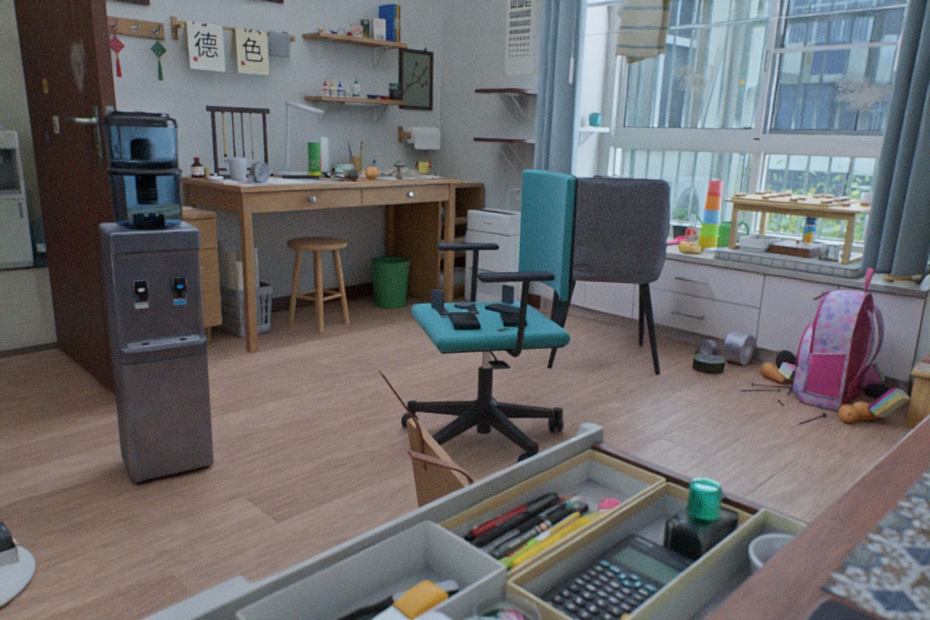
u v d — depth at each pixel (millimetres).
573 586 604
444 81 4517
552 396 2848
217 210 3669
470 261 4236
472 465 2247
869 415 2677
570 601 587
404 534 622
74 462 2207
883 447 2478
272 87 3752
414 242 4354
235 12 3544
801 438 2527
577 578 618
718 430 2571
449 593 595
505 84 4170
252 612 525
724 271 3394
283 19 3725
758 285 3290
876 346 2985
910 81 2702
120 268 1944
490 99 4269
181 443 2109
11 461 2207
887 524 524
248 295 3210
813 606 432
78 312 2935
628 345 3561
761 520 670
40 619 1526
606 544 677
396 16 4037
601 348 3498
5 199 5021
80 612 1548
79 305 2909
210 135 3571
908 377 2922
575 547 638
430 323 2238
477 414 2350
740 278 3344
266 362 3158
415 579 631
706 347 3396
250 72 3555
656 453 2371
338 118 4066
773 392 2969
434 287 4288
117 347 2019
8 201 4770
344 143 4126
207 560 1732
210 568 1702
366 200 3572
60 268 3032
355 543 590
